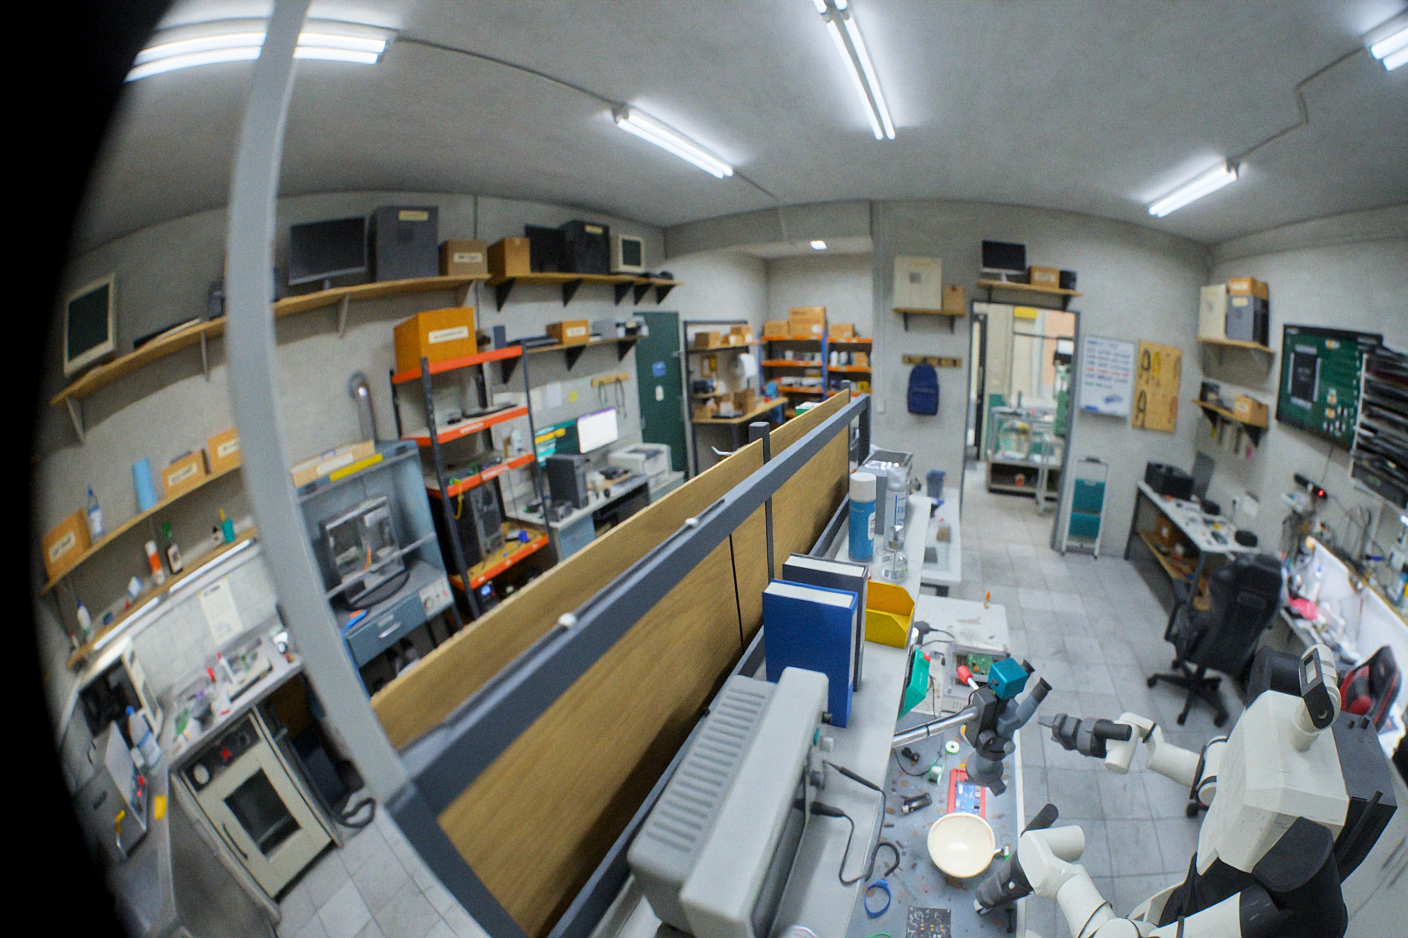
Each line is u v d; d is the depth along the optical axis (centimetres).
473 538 227.8
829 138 230.7
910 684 104.3
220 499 87.4
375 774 14.4
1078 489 370.6
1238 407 218.0
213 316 60.5
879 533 121.4
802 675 49.6
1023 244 320.1
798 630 58.6
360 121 85.7
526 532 273.8
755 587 81.1
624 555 45.2
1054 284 311.9
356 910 85.4
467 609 234.7
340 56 44.0
